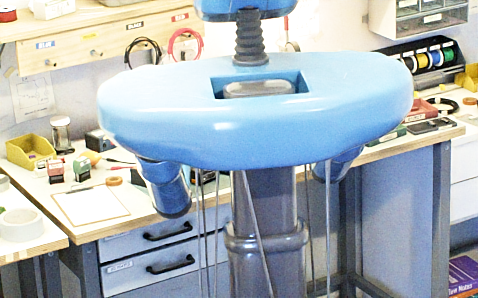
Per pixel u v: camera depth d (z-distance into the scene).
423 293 4.199
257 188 2.593
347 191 4.279
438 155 3.763
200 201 3.322
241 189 2.596
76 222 3.217
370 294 4.296
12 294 3.840
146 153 2.523
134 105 2.500
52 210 3.303
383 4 4.104
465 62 4.293
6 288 3.823
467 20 4.230
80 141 3.745
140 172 2.856
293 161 2.491
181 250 3.380
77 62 3.474
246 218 2.619
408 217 4.175
